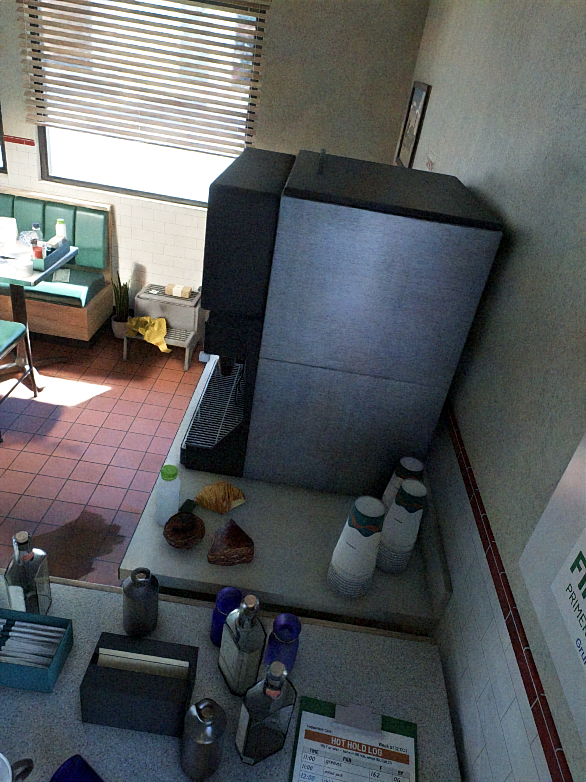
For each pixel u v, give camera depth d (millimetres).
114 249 3974
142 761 966
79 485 2768
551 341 994
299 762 998
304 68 3323
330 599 1312
